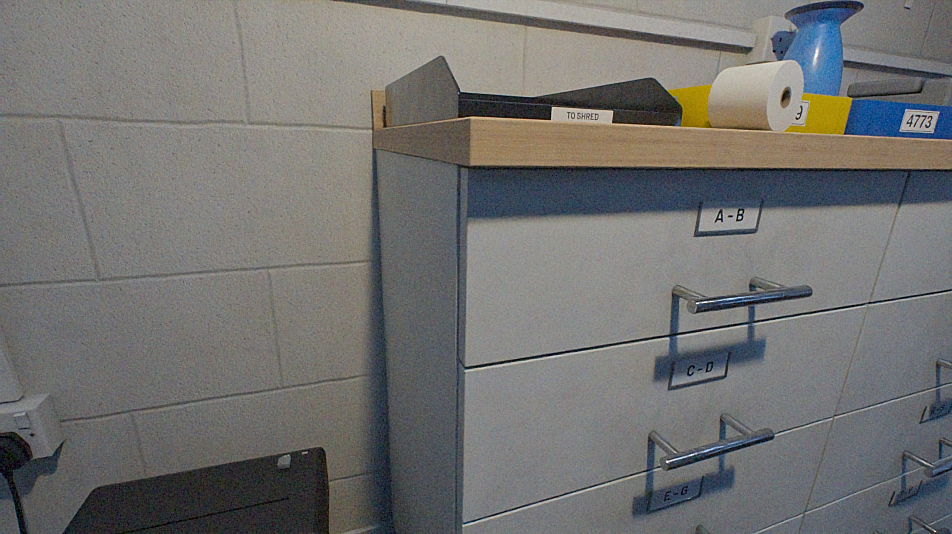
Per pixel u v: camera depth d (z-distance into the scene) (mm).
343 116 686
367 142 709
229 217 670
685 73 884
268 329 738
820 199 422
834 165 383
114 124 590
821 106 518
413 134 414
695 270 391
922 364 590
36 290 612
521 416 368
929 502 738
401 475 733
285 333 750
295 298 739
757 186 388
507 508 393
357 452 866
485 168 295
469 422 350
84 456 694
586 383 383
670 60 863
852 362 528
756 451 508
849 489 620
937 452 691
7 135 556
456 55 719
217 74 614
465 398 343
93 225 613
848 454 589
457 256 325
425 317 447
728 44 889
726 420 457
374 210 744
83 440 687
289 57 638
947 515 790
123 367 677
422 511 559
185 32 589
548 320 349
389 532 938
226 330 715
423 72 456
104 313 648
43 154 573
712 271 399
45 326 627
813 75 793
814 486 582
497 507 388
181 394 719
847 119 563
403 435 672
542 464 392
